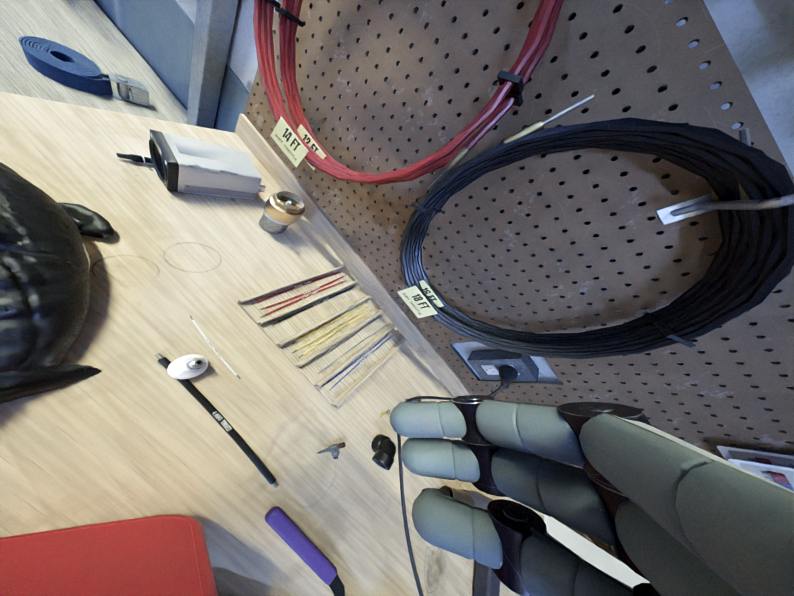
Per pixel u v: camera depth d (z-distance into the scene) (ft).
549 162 0.948
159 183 1.303
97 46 1.766
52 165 1.053
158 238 1.192
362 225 1.643
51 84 1.484
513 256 1.217
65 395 0.823
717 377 1.035
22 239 0.743
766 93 0.673
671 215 0.846
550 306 1.254
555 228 1.056
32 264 0.741
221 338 1.185
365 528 1.239
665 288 0.967
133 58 1.910
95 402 0.858
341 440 1.347
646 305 1.031
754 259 0.692
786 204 0.546
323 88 1.272
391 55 1.035
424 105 1.069
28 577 0.542
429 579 1.336
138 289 1.062
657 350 1.101
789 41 0.620
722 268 0.803
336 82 1.219
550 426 0.173
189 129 1.557
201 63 1.516
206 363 1.062
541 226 1.081
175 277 1.169
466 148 0.951
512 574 0.179
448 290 1.551
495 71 0.891
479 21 0.844
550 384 1.523
